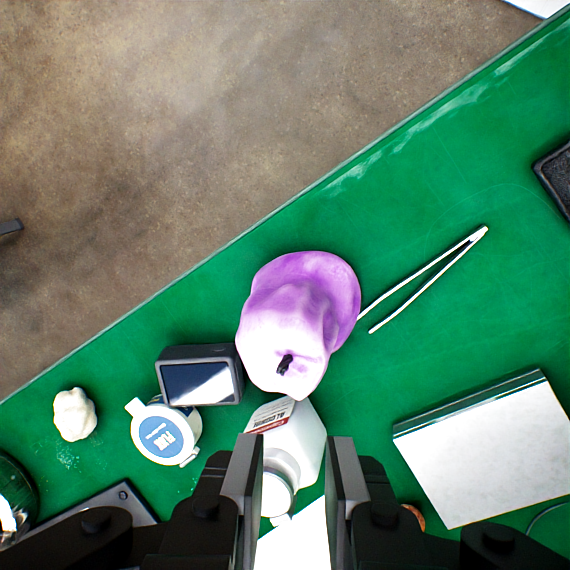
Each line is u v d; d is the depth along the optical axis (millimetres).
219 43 1092
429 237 378
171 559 68
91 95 1196
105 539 81
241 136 1144
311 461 388
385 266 393
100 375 491
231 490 100
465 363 402
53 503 563
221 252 421
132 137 1205
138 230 1278
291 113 1103
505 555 79
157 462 509
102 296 1365
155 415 454
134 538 89
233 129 1143
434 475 413
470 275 380
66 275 1371
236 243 416
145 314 458
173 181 1215
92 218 1298
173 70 1133
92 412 493
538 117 337
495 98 340
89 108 1207
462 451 401
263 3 1047
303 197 391
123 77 1164
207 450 490
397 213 378
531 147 344
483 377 402
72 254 1346
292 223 399
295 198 394
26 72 1215
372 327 408
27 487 547
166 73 1139
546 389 369
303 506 484
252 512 100
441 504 420
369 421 439
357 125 1079
